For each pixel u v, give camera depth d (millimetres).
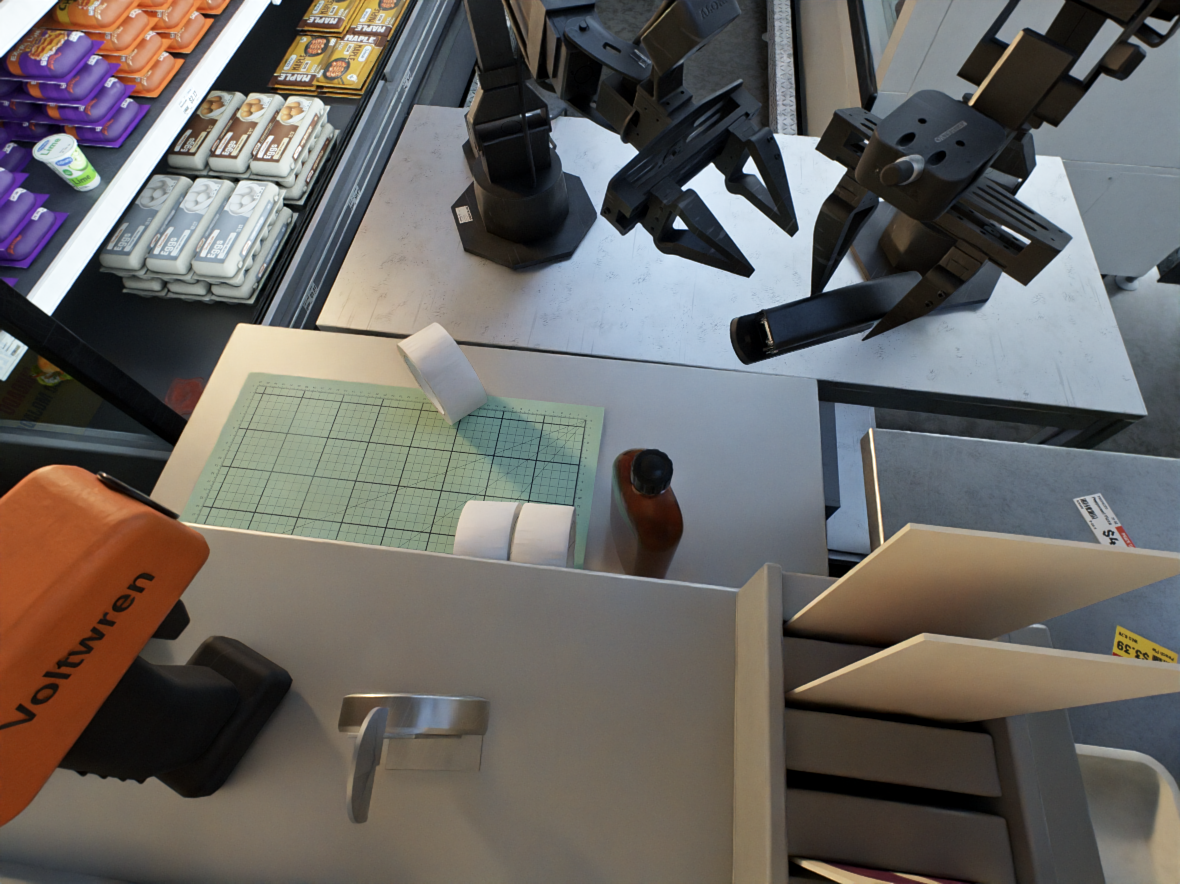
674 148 439
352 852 252
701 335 765
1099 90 1311
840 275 811
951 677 170
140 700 202
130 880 248
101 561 161
